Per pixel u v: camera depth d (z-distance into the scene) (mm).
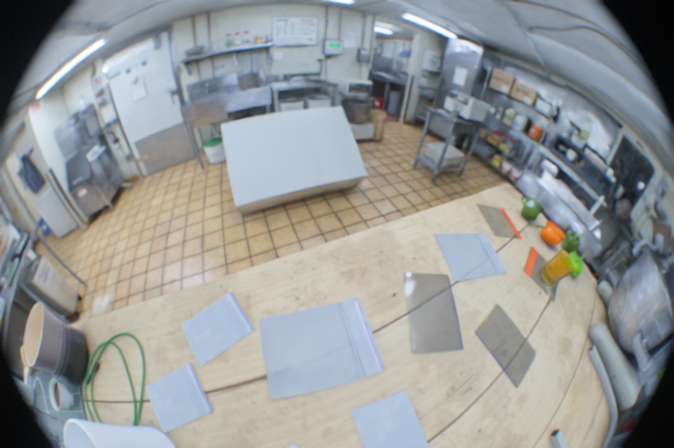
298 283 410
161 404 203
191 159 2523
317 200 1931
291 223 1715
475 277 435
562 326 318
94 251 1281
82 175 1144
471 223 568
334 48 2182
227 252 1469
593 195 1149
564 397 186
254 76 1785
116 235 1468
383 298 397
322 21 1866
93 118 1084
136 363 238
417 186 2219
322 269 436
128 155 1862
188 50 1317
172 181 2131
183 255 1410
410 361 312
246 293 384
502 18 740
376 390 279
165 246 1450
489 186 2454
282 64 2188
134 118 1599
